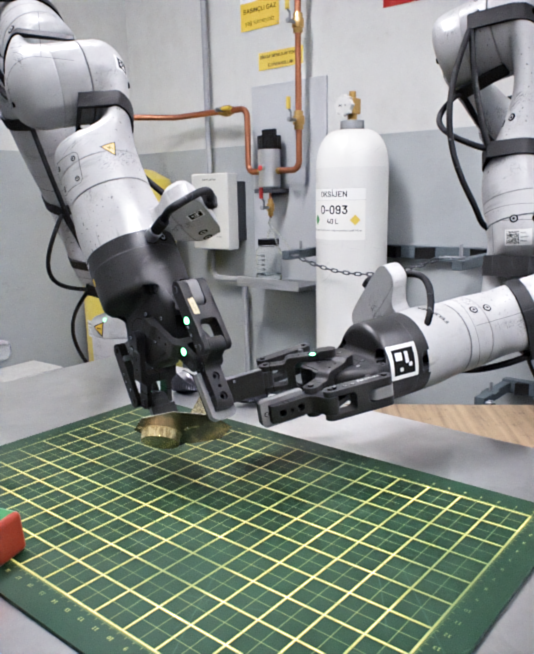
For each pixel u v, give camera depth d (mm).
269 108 2317
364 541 427
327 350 571
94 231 517
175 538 436
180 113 2626
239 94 2410
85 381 821
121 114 551
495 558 404
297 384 583
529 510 463
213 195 514
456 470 539
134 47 2731
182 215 518
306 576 390
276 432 624
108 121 544
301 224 2318
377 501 481
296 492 499
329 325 2012
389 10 1973
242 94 2401
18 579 393
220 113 2380
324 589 377
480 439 604
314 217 2276
